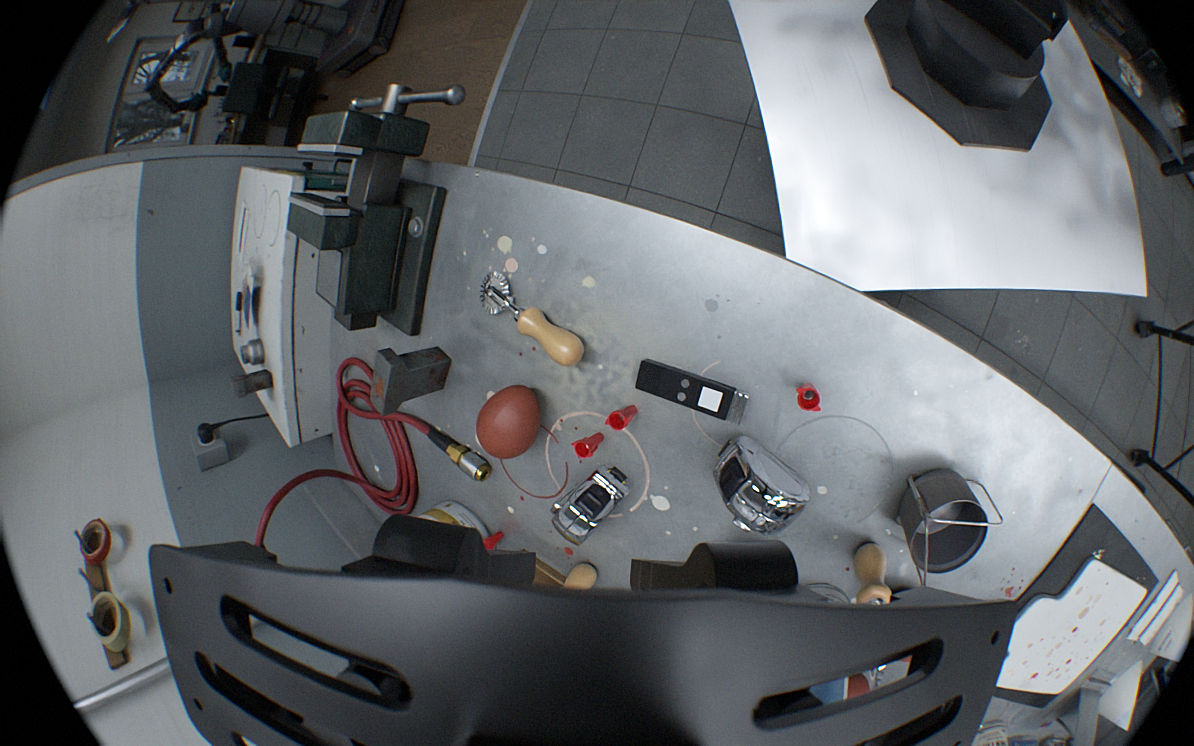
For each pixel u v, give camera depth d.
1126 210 0.114
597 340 0.338
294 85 2.034
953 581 0.230
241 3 0.641
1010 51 0.113
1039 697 0.151
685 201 1.130
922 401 0.230
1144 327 0.380
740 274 0.274
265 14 0.832
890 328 0.233
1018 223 0.209
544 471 0.399
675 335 0.307
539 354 0.369
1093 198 0.144
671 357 0.312
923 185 0.250
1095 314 0.553
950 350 0.213
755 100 0.953
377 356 0.353
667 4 0.959
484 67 1.327
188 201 0.529
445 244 0.397
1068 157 0.151
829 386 0.261
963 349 0.208
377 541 0.068
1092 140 0.120
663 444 0.332
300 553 0.505
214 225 0.640
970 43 0.133
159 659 0.161
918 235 0.265
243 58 1.365
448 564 0.068
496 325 0.385
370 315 0.421
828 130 0.278
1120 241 0.132
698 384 0.294
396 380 0.362
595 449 0.334
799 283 0.256
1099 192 0.136
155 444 0.460
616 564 0.386
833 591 0.278
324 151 0.268
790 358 0.271
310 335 0.589
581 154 1.240
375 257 0.373
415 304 0.417
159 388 0.583
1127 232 0.121
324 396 0.667
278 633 0.358
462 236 0.383
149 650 0.156
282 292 0.501
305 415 0.635
